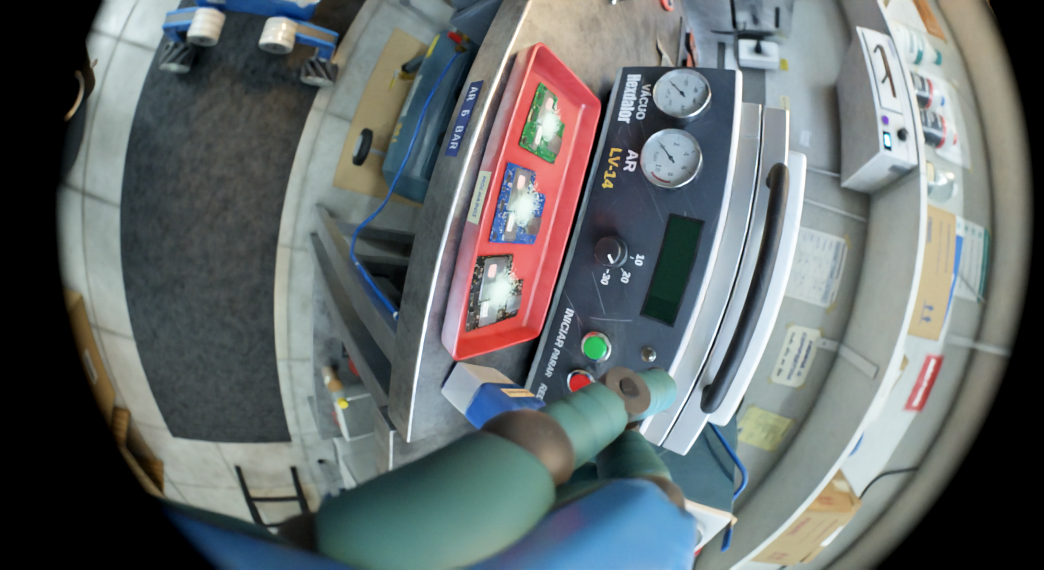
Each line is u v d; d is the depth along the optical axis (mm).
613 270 241
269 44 328
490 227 201
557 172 252
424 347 174
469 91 192
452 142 189
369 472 600
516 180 208
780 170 162
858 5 279
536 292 259
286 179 610
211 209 410
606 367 223
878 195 327
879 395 150
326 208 738
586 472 74
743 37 620
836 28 418
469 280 170
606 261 229
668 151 222
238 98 423
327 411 593
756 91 591
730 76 204
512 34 181
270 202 576
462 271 175
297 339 673
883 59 196
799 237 483
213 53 304
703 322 213
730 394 206
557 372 249
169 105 224
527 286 253
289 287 652
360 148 712
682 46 536
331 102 676
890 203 273
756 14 482
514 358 266
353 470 570
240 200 491
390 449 185
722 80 209
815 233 458
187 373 264
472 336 206
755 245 200
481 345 201
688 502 163
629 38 324
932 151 217
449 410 203
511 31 182
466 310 198
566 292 263
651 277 220
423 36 857
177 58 181
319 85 618
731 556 177
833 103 447
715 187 202
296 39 394
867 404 165
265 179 552
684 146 214
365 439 756
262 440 460
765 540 145
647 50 380
